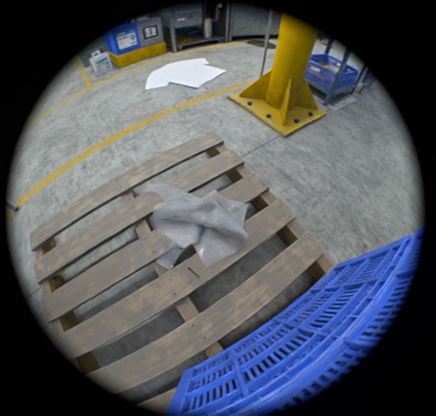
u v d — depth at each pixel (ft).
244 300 1.654
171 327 1.877
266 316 1.942
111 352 1.686
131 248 1.874
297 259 1.836
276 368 0.724
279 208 2.116
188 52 5.681
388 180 2.937
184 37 6.199
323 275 1.802
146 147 3.154
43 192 2.717
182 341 1.473
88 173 2.892
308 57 2.553
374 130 3.728
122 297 2.009
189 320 1.569
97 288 1.660
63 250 1.827
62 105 4.227
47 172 2.942
